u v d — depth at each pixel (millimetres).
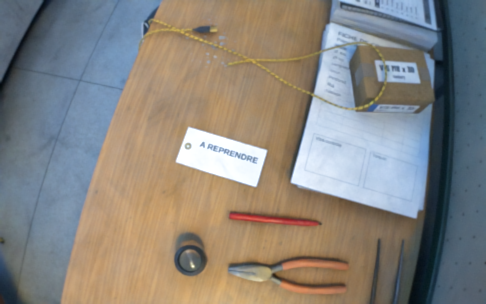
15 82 1536
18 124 1470
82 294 483
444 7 631
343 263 494
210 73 591
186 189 536
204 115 570
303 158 522
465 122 510
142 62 597
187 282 495
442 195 526
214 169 544
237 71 593
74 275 492
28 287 1255
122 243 510
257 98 579
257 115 571
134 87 583
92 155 1432
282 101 578
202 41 607
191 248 470
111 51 1578
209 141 557
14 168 1408
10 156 1424
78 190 1388
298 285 487
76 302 479
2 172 1401
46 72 1549
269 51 605
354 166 519
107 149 552
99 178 538
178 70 593
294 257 508
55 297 1251
